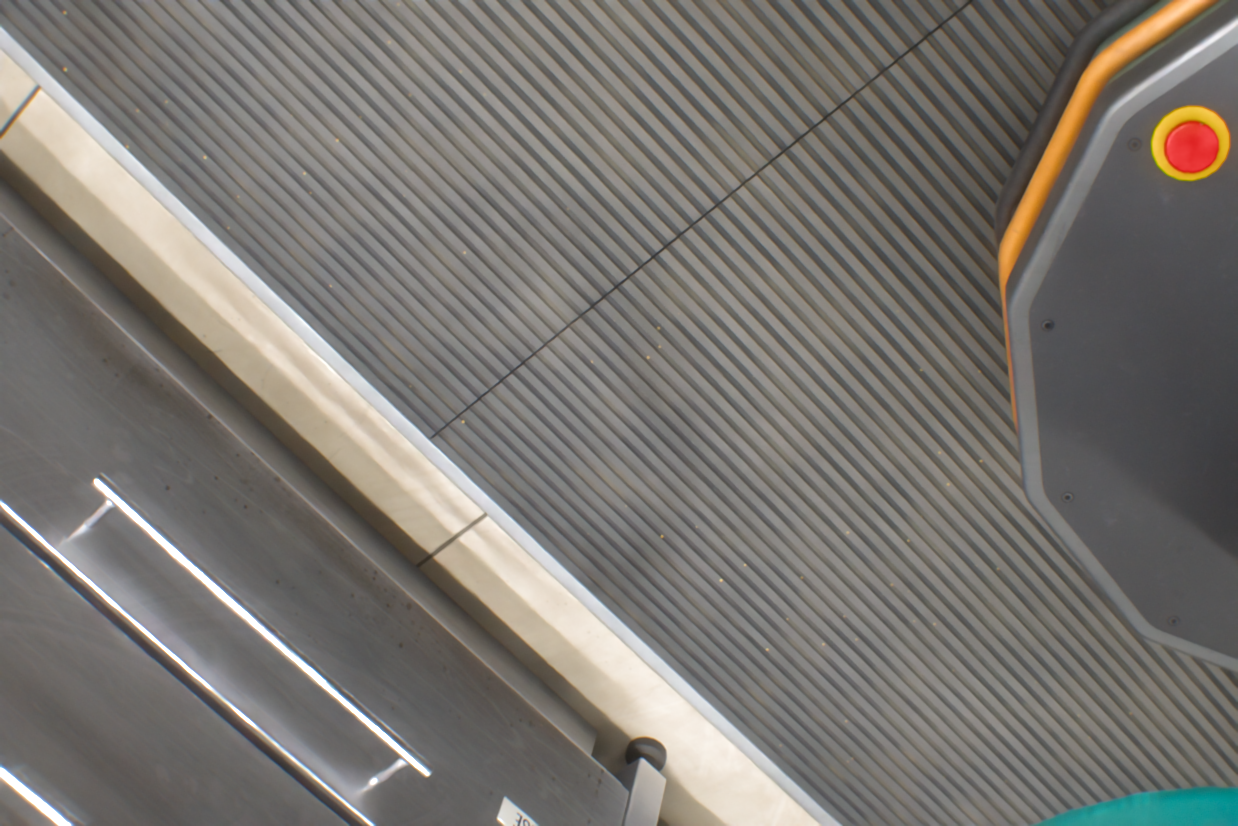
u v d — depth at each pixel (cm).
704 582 146.7
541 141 127.5
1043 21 115.3
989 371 130.8
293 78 128.2
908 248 126.4
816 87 121.0
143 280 140.7
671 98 123.6
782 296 130.8
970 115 120.1
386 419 143.8
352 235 134.9
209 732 111.4
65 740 101.5
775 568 144.7
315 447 146.7
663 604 148.8
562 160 128.0
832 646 148.1
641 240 130.4
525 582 150.4
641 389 137.4
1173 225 94.9
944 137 121.4
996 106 119.1
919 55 118.4
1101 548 107.5
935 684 148.1
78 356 122.7
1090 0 113.7
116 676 107.9
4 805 95.1
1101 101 94.0
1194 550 106.3
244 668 117.6
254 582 123.6
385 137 129.7
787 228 127.6
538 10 121.9
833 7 117.5
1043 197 103.9
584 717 157.8
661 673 153.1
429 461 145.3
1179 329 98.3
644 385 137.1
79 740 102.4
